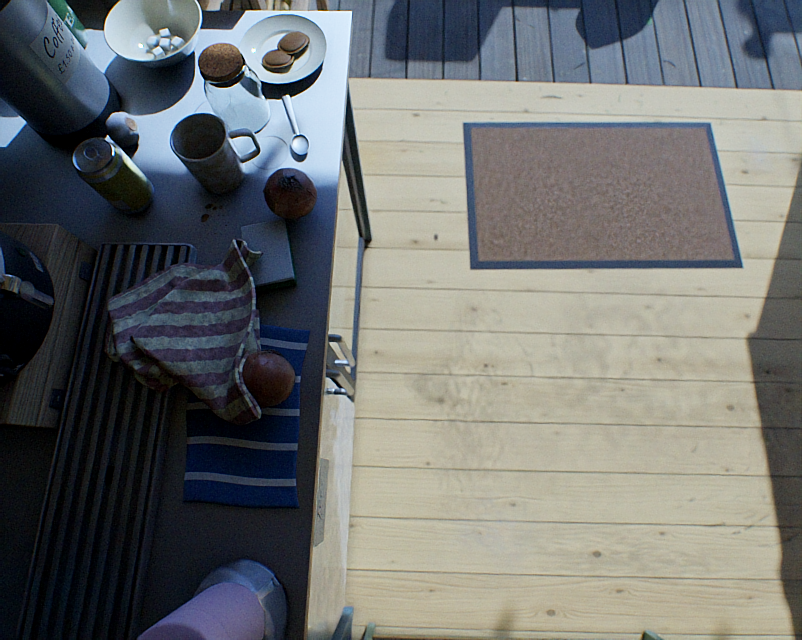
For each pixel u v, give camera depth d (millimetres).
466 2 2036
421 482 1492
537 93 1899
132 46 823
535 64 1940
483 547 1438
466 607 1393
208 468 645
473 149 1822
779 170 1796
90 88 736
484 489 1485
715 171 1791
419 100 1893
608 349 1606
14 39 609
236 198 761
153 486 620
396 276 1684
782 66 1934
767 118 1863
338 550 1154
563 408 1553
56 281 640
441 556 1432
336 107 809
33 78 659
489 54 1956
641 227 1726
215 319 669
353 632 1376
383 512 1468
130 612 594
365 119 1869
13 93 671
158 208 757
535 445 1521
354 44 1975
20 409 584
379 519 1462
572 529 1450
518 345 1612
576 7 2025
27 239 634
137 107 812
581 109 1877
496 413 1550
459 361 1598
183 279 693
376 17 2015
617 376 1580
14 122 806
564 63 1941
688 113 1870
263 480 641
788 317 1633
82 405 667
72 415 646
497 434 1531
